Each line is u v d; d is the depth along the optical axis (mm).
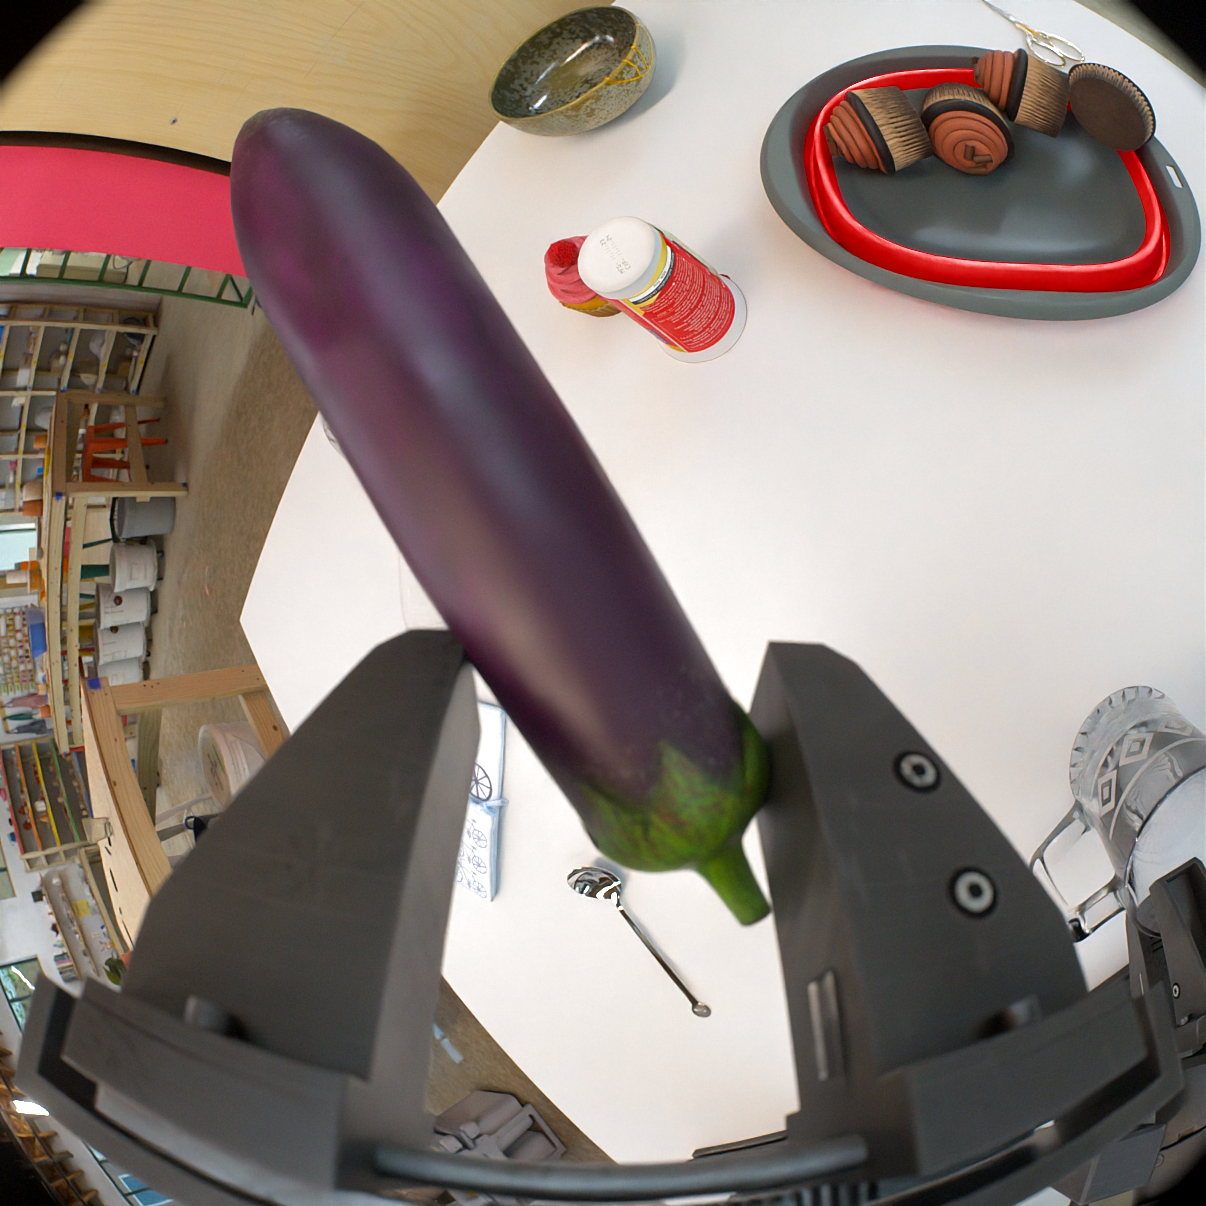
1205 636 211
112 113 229
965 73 205
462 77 473
